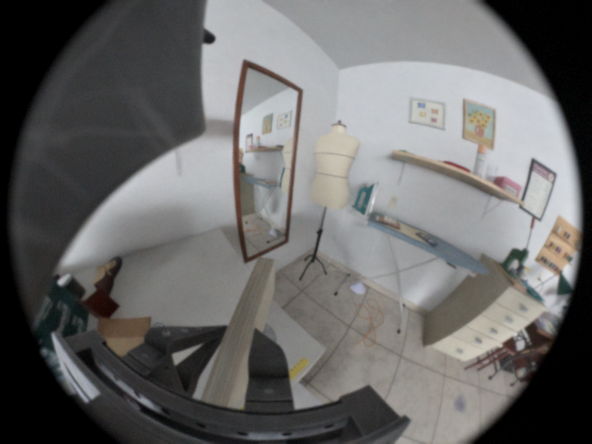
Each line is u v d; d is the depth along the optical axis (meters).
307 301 0.991
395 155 0.611
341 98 0.842
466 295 0.295
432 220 0.623
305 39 0.355
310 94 0.655
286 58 0.400
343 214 1.222
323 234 1.476
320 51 0.478
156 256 0.317
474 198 0.328
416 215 0.718
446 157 0.437
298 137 0.763
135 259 0.257
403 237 0.572
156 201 0.330
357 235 1.158
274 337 0.169
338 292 1.087
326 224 1.409
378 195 0.924
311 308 0.925
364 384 0.297
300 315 0.858
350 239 1.227
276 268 1.168
